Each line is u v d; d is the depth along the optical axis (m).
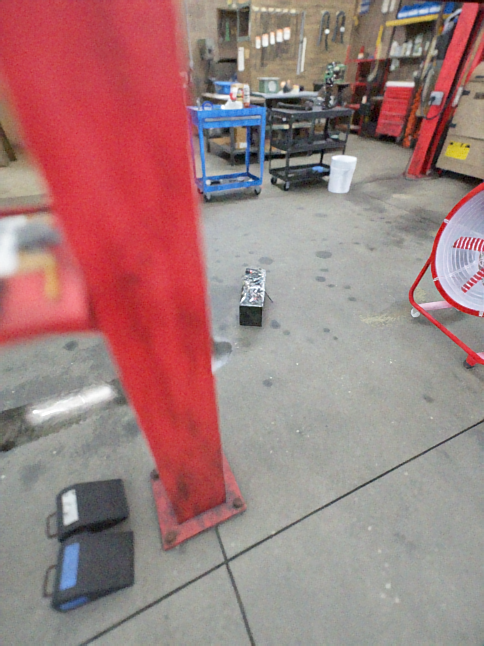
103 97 0.326
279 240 2.886
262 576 0.985
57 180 0.351
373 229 3.075
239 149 5.050
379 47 6.089
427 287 2.265
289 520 1.103
